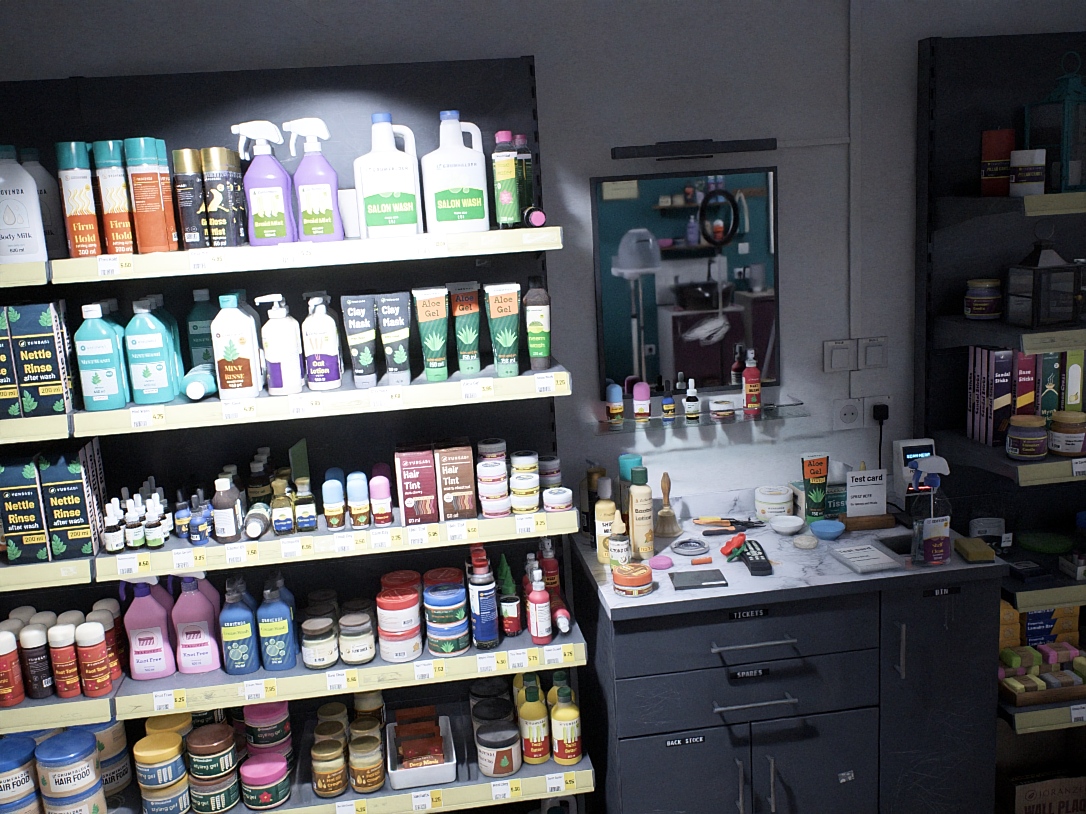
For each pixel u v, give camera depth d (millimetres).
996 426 2543
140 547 2190
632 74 2569
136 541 2168
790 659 2333
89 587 2627
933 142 2595
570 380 2185
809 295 2740
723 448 2788
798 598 2287
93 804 2245
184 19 2406
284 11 2432
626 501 2567
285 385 2137
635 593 2277
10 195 2007
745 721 2346
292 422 2507
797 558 2452
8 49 2368
